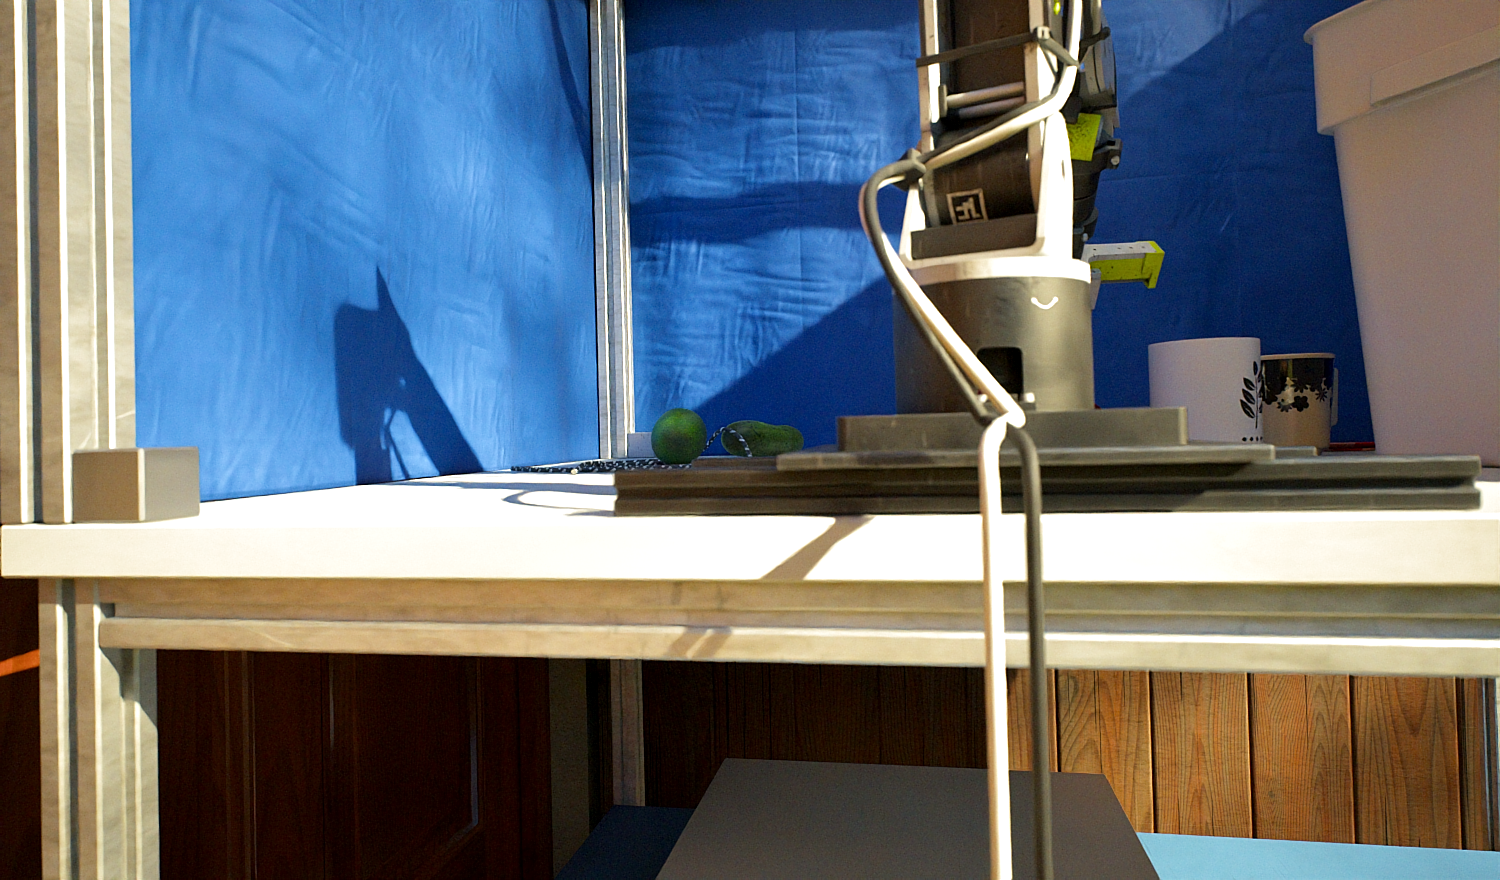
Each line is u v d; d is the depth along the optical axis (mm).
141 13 537
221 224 594
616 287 1246
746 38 1264
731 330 1268
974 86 476
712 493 383
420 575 391
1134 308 1166
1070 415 361
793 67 1250
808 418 1240
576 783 1370
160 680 729
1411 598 329
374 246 757
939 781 939
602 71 1260
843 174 1238
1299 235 1131
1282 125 1136
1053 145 415
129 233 463
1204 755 1351
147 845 458
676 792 1514
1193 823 1353
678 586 380
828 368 1234
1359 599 332
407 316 812
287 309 646
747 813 873
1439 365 583
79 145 437
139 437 528
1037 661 293
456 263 892
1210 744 1349
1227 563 331
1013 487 360
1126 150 1169
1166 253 1155
